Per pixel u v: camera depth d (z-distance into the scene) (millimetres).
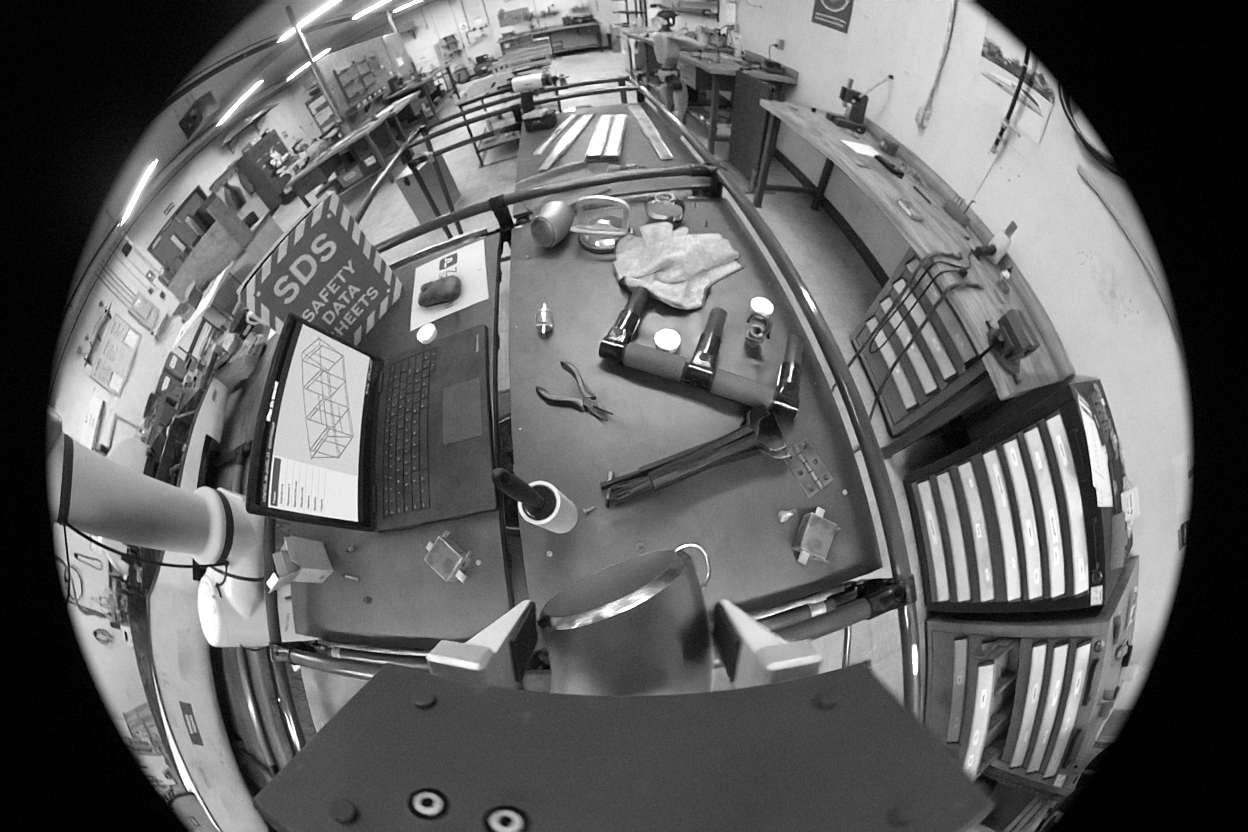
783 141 1965
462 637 435
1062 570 383
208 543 321
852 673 70
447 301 627
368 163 2344
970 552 841
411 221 2237
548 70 1866
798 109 1140
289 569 406
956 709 692
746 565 441
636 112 914
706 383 494
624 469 495
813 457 476
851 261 1733
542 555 466
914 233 774
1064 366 534
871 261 1661
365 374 531
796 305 1632
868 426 404
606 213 682
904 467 1321
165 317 1753
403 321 632
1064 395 394
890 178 902
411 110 2558
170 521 221
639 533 466
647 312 578
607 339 522
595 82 988
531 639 131
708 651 129
